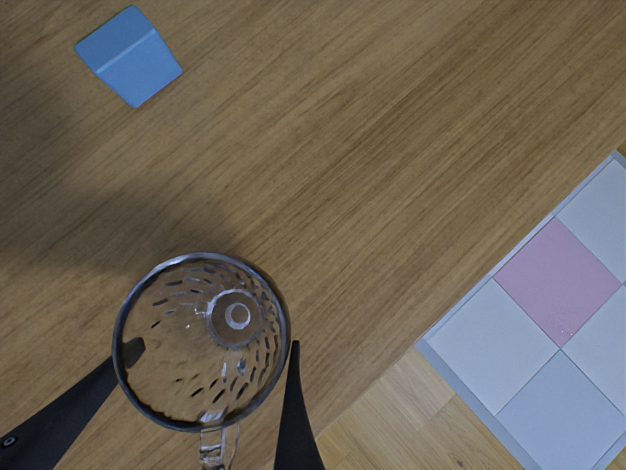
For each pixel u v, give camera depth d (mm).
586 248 968
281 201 207
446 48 223
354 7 226
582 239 972
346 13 225
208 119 214
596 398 915
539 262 961
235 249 203
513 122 217
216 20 223
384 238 205
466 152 213
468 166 212
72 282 199
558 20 227
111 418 190
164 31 221
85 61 175
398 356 196
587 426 905
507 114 217
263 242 204
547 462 891
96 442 188
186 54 220
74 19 222
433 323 199
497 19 226
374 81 219
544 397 913
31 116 212
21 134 211
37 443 94
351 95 217
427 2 227
